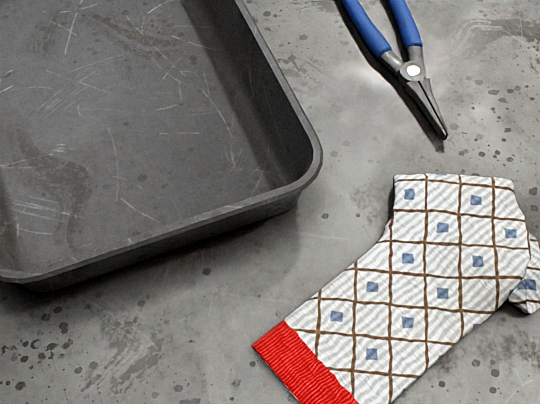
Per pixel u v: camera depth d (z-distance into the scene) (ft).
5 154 1.613
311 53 1.819
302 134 1.487
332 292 1.438
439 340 1.386
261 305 1.434
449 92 1.757
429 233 1.493
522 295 1.407
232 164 1.611
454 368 1.371
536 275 1.466
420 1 1.934
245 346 1.386
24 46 1.797
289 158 1.578
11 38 1.812
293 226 1.537
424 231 1.496
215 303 1.435
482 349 1.393
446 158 1.646
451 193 1.528
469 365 1.375
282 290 1.453
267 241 1.515
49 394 1.327
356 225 1.542
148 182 1.580
